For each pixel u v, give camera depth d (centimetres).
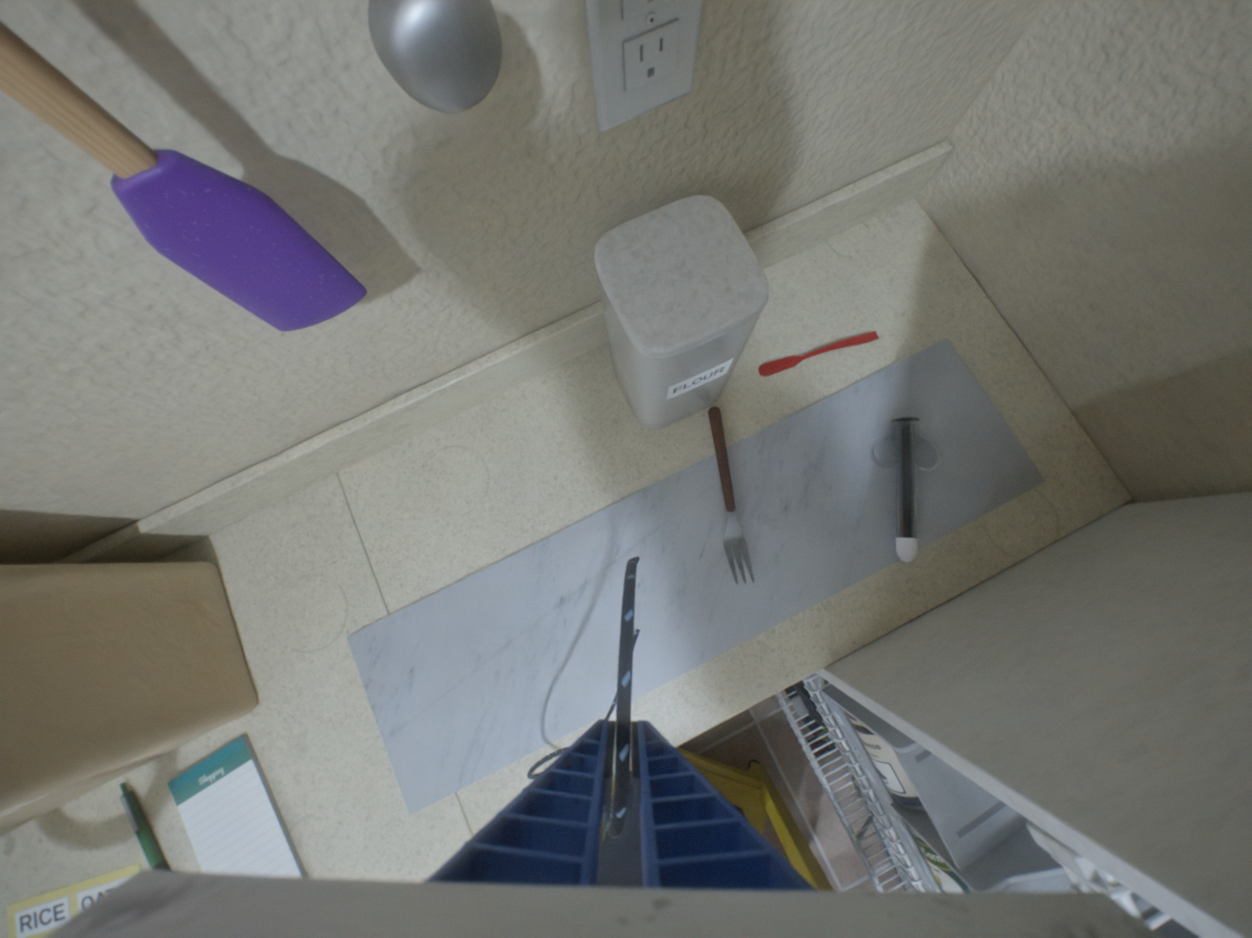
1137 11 33.4
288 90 20.6
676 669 47.8
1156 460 46.1
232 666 47.9
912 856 52.0
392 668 48.9
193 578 48.3
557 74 25.5
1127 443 48.0
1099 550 42.7
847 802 125.2
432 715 47.8
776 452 51.8
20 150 18.1
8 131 17.5
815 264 56.4
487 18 16.2
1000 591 44.8
